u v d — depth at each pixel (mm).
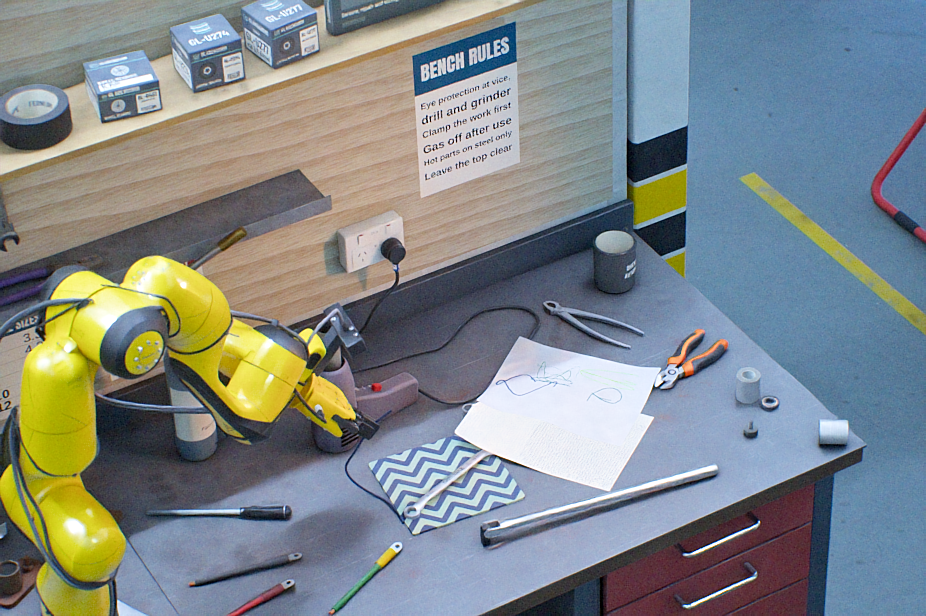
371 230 4410
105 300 3529
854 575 5321
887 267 6184
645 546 4131
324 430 4292
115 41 3966
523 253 4690
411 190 4457
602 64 4534
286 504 4225
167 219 4190
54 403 3524
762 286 6141
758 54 6994
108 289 3553
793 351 5934
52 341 3552
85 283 3560
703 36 7082
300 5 3992
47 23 3883
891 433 5684
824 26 7100
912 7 7165
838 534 5424
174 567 4112
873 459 5615
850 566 5343
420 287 4599
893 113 6731
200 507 4227
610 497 4173
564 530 4148
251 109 4176
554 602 4387
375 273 4518
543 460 4284
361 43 4036
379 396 4351
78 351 3543
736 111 6768
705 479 4236
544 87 4491
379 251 4446
